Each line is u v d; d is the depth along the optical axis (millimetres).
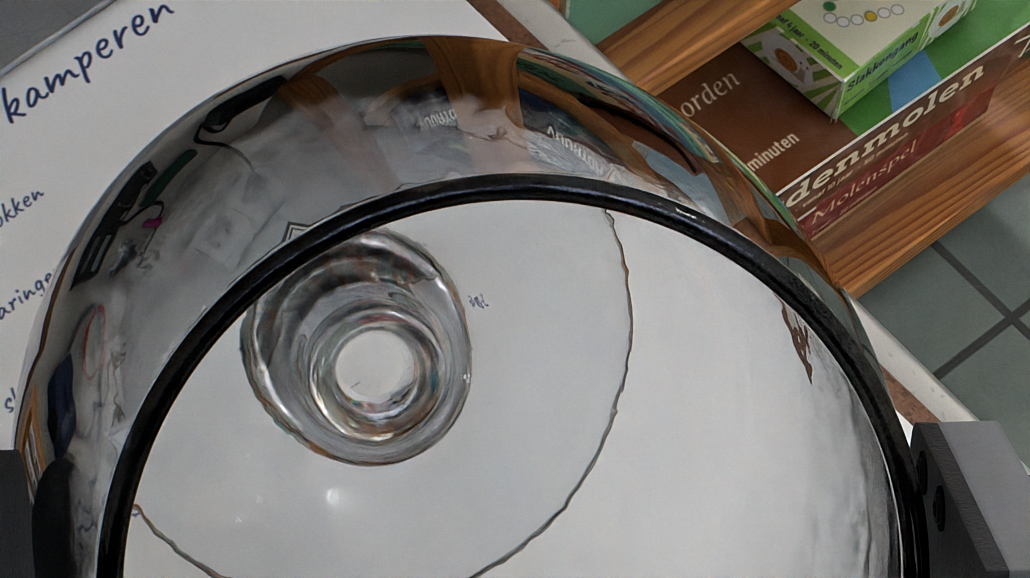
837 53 1283
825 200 1352
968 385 1486
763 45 1304
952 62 1344
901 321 1497
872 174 1374
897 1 1305
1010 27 1361
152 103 657
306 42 674
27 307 625
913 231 1406
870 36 1292
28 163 643
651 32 1007
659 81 1005
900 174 1408
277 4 678
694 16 1014
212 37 670
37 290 627
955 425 213
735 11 1018
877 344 671
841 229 1398
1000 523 192
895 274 1510
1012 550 187
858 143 1316
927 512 210
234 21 673
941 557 204
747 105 1308
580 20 966
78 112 652
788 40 1285
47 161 644
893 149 1360
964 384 1486
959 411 667
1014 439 1476
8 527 199
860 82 1296
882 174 1386
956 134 1428
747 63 1320
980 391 1486
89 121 652
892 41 1293
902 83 1332
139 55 663
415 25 683
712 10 1017
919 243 1407
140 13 669
